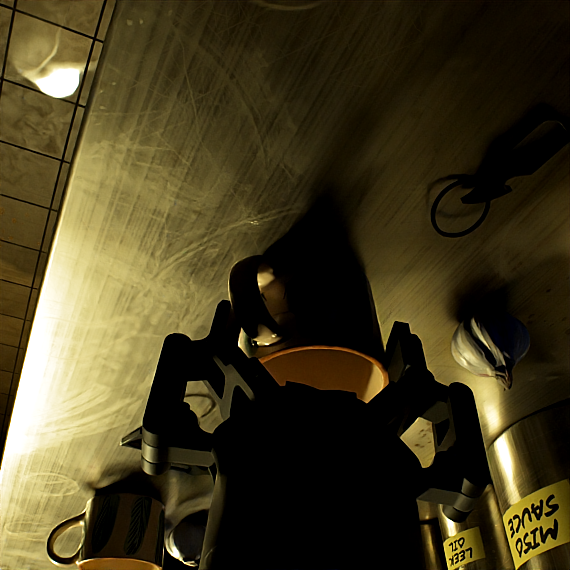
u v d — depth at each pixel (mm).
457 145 279
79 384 420
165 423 210
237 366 236
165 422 210
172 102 253
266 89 251
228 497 179
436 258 339
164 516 584
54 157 1204
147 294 349
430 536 680
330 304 295
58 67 1052
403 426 253
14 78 1061
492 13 229
